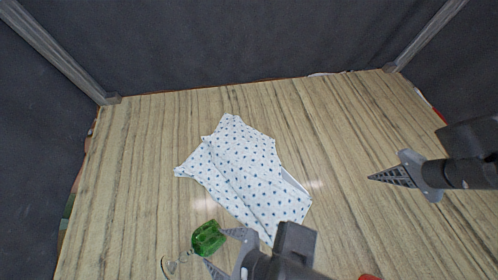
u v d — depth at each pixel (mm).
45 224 417
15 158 375
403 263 435
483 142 235
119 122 612
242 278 270
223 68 655
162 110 645
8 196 357
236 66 657
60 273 403
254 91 708
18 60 407
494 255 451
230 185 514
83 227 450
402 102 706
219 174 529
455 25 598
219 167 521
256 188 464
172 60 581
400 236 465
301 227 247
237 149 510
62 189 470
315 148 588
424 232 472
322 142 600
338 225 473
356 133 623
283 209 434
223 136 537
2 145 355
